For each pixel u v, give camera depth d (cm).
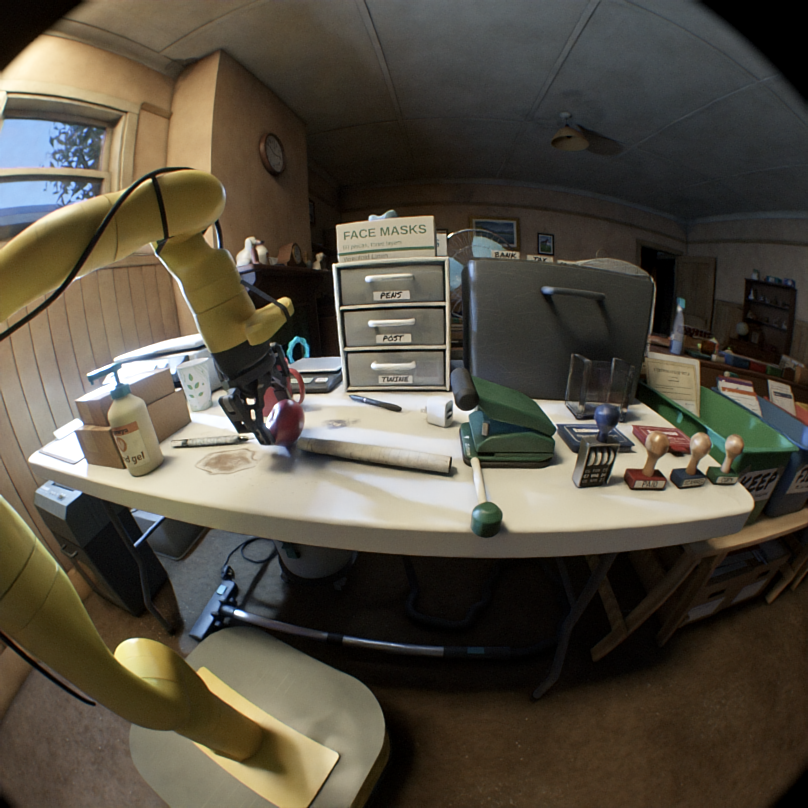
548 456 35.6
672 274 529.3
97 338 95.1
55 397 76.8
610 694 54.9
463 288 70.1
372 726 40.1
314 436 47.5
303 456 41.9
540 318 50.5
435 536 28.9
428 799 39.2
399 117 188.4
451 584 102.8
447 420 47.5
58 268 12.7
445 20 63.6
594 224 345.1
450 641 82.3
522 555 28.6
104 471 39.2
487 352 55.3
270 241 178.5
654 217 309.0
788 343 150.5
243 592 99.8
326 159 272.9
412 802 38.7
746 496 23.9
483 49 87.2
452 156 277.0
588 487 31.6
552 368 54.3
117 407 33.6
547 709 56.8
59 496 61.2
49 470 41.2
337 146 242.2
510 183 342.6
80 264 14.0
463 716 59.8
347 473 37.6
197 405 61.9
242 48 69.4
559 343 51.8
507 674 69.5
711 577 56.0
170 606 89.1
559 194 336.0
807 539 50.8
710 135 76.7
